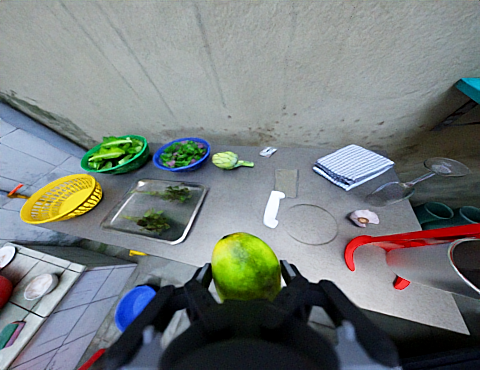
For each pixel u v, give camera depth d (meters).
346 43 0.337
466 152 0.537
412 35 0.307
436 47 0.317
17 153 0.914
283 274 0.157
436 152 0.561
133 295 0.958
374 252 0.373
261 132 0.634
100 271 0.860
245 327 0.086
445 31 0.295
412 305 0.307
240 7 0.316
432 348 0.691
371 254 0.371
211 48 0.393
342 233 0.410
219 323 0.082
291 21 0.321
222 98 0.521
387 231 0.399
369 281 0.340
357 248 0.383
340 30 0.320
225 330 0.078
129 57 0.453
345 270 0.358
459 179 0.671
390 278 0.338
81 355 0.830
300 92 0.453
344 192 0.487
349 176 0.444
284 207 0.482
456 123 0.451
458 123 0.450
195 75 0.465
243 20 0.334
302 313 0.104
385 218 0.420
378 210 0.436
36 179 1.000
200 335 0.082
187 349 0.075
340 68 0.381
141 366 0.073
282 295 0.104
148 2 0.336
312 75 0.406
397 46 0.326
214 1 0.315
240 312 0.097
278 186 0.524
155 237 0.464
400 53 0.335
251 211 0.489
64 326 0.736
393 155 0.614
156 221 0.477
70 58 0.491
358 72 0.381
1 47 0.501
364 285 0.337
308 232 0.424
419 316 0.296
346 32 0.321
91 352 0.839
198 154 0.599
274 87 0.454
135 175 0.681
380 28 0.307
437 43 0.311
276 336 0.076
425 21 0.288
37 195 0.578
